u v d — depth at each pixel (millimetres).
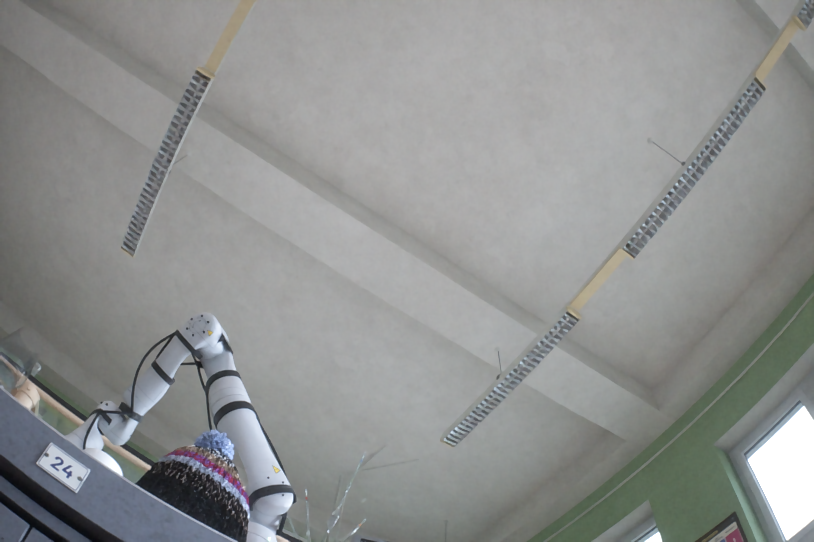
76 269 3902
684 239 3559
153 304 3990
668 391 3919
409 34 3100
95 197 3623
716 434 3434
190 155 3179
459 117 3301
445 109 3285
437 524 4915
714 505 3043
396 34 3102
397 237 3480
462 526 4917
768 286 3479
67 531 444
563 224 3560
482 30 3069
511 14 3018
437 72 3191
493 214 3555
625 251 2860
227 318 3997
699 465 3405
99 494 492
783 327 3349
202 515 647
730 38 2952
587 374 3735
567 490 4285
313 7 3044
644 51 3050
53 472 467
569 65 3126
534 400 4186
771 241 3524
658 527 3372
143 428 4334
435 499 4744
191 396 4372
